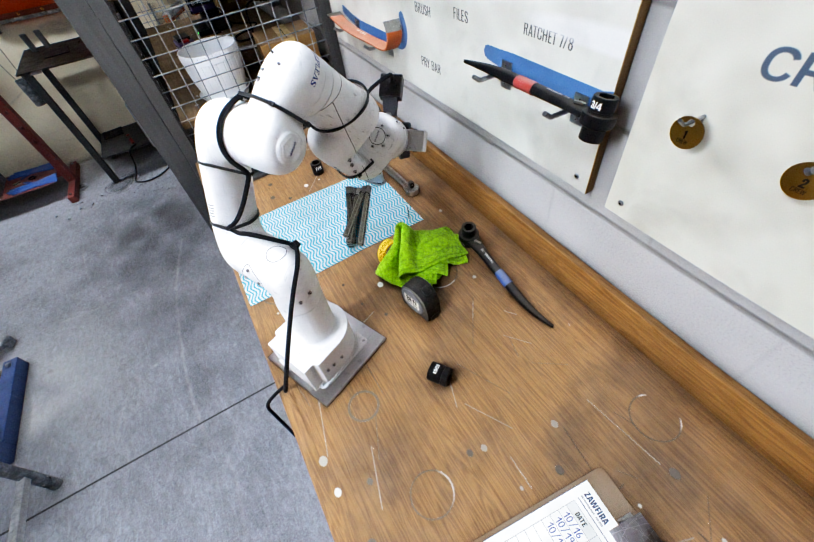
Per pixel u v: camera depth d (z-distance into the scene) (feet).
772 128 1.307
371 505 1.995
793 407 1.750
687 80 1.460
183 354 6.397
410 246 2.929
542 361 2.394
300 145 1.620
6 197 9.412
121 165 10.779
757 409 1.836
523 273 2.855
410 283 2.619
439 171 3.652
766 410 1.826
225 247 2.026
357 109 1.830
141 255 8.165
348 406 2.356
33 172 10.038
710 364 1.994
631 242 2.119
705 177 1.559
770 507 1.803
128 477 5.207
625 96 1.771
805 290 1.438
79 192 10.106
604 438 2.067
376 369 2.496
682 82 1.478
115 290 7.573
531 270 2.864
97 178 10.468
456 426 2.203
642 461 1.976
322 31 4.491
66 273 8.075
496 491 1.968
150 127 4.142
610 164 2.011
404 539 1.883
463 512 1.926
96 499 5.077
